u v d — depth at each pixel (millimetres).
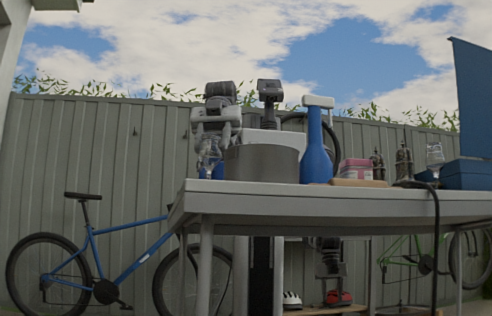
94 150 3120
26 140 3019
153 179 3181
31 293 2769
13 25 2863
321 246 1442
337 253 1431
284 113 3520
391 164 3654
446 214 761
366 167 1009
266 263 1676
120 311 2896
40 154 3024
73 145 3091
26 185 2938
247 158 769
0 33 2791
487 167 880
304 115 3431
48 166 3011
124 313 2903
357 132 3646
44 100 3120
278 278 1673
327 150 1635
